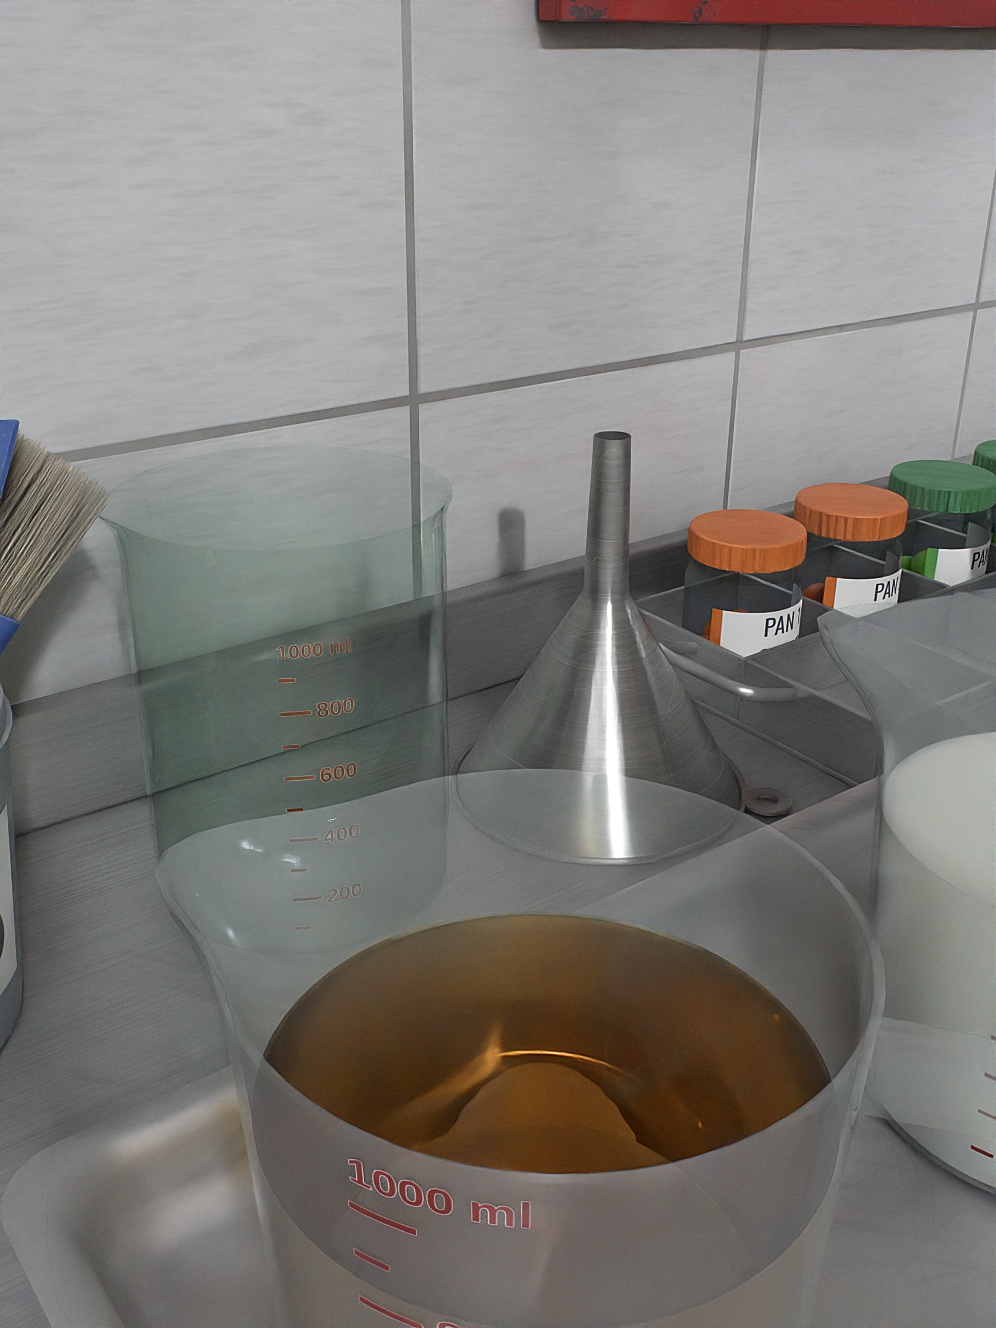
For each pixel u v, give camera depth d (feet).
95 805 1.757
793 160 2.189
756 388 2.325
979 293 2.611
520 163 1.881
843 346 2.421
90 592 1.721
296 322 1.761
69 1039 1.364
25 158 1.494
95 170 1.543
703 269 2.155
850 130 2.243
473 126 1.816
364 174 1.745
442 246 1.852
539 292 1.978
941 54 2.310
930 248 2.471
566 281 2.000
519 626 2.096
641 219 2.044
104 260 1.585
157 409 1.689
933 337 2.567
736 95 2.070
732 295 2.213
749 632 2.028
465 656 2.051
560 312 2.014
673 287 2.130
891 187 2.351
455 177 1.827
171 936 1.522
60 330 1.583
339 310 1.792
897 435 2.606
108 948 1.501
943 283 2.529
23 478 1.339
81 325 1.596
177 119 1.579
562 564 2.148
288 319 1.753
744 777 1.857
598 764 1.673
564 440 2.106
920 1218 1.155
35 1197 1.055
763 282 2.246
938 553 2.278
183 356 1.685
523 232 1.924
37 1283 0.986
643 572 2.220
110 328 1.617
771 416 2.372
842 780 1.845
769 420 2.373
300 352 1.780
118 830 1.725
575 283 2.011
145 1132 1.122
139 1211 1.123
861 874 1.613
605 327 2.076
